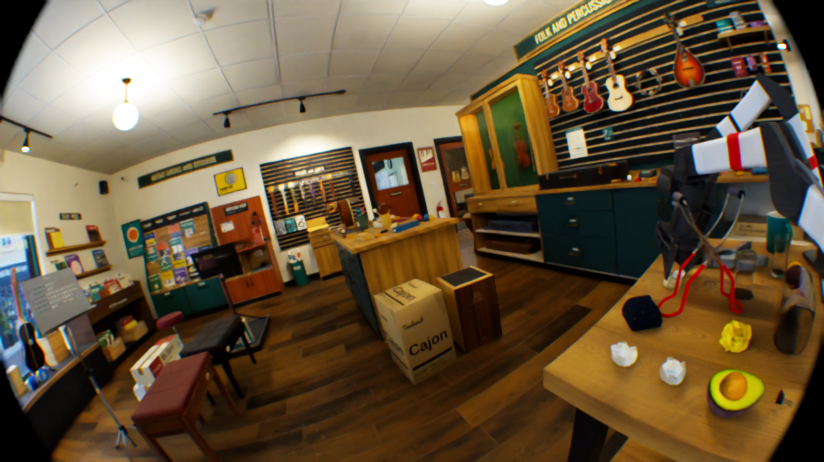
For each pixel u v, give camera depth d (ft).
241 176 12.876
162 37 4.021
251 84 8.416
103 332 6.160
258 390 4.941
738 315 0.714
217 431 3.558
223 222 12.547
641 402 0.683
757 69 1.671
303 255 14.473
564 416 2.901
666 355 0.827
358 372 5.248
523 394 3.603
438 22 7.615
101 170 8.326
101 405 3.412
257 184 13.283
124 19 2.634
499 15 7.494
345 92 11.782
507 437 2.897
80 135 4.943
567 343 4.453
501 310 6.514
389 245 5.702
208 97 7.982
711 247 0.809
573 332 4.709
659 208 4.260
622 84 5.108
